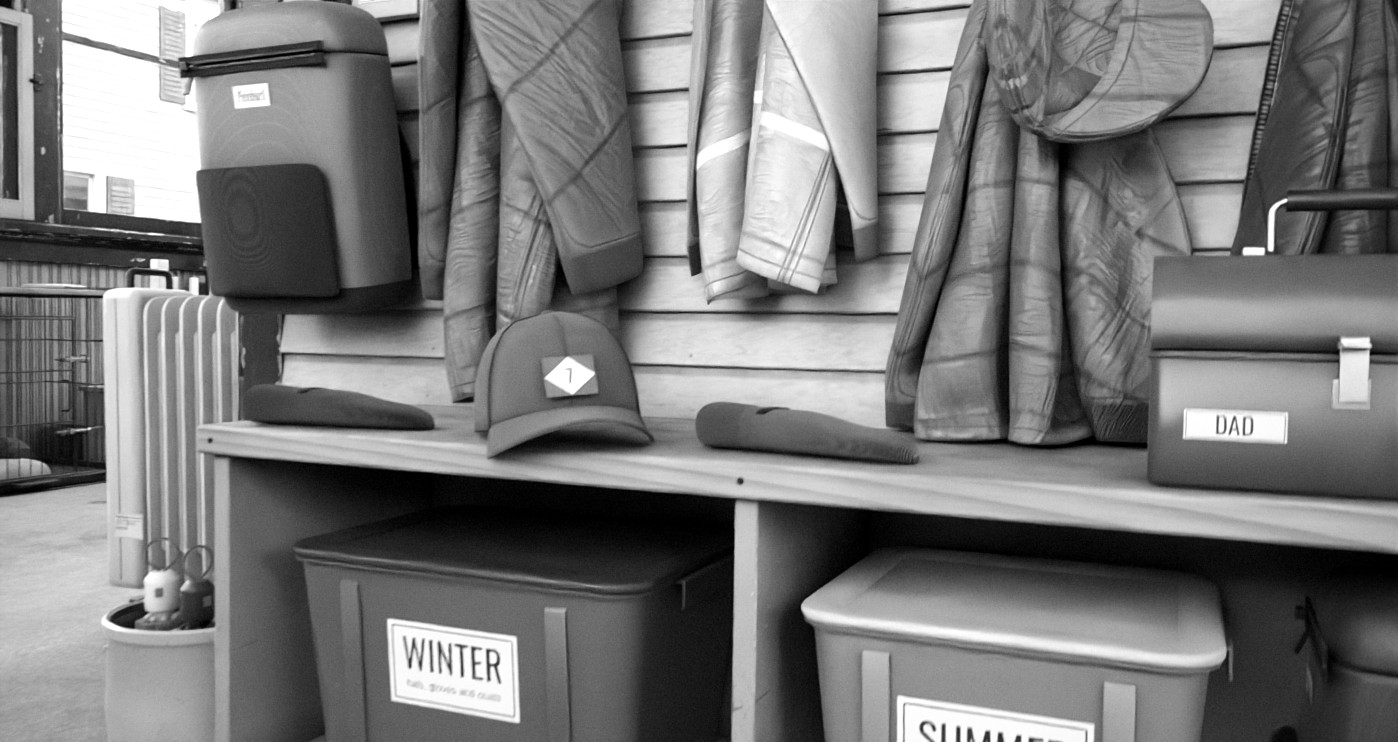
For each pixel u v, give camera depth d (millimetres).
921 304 1204
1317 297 832
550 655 1127
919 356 1253
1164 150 1216
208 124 1521
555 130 1347
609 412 1069
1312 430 832
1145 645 902
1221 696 1185
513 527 1411
